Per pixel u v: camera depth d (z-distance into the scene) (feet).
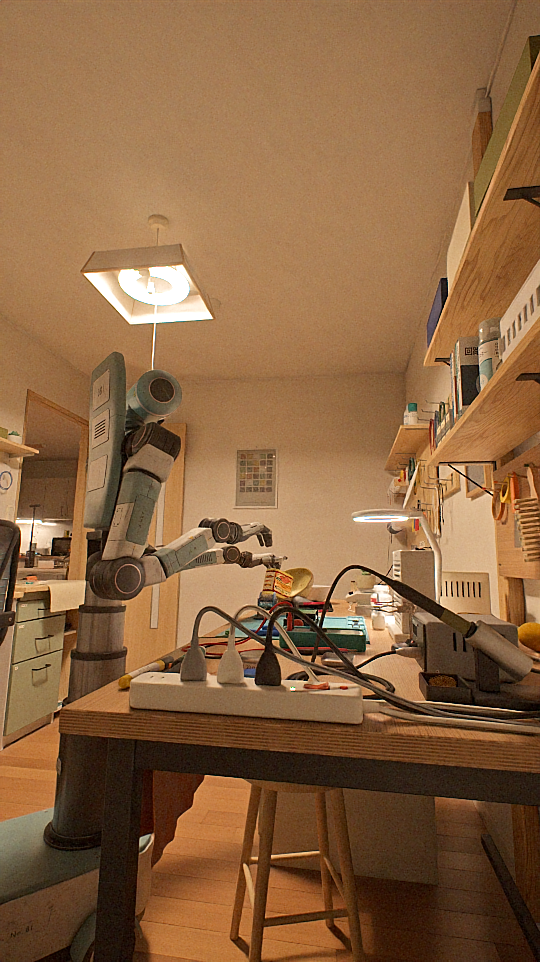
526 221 2.808
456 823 5.422
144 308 7.616
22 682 7.576
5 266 8.265
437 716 1.536
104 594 3.488
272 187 6.400
